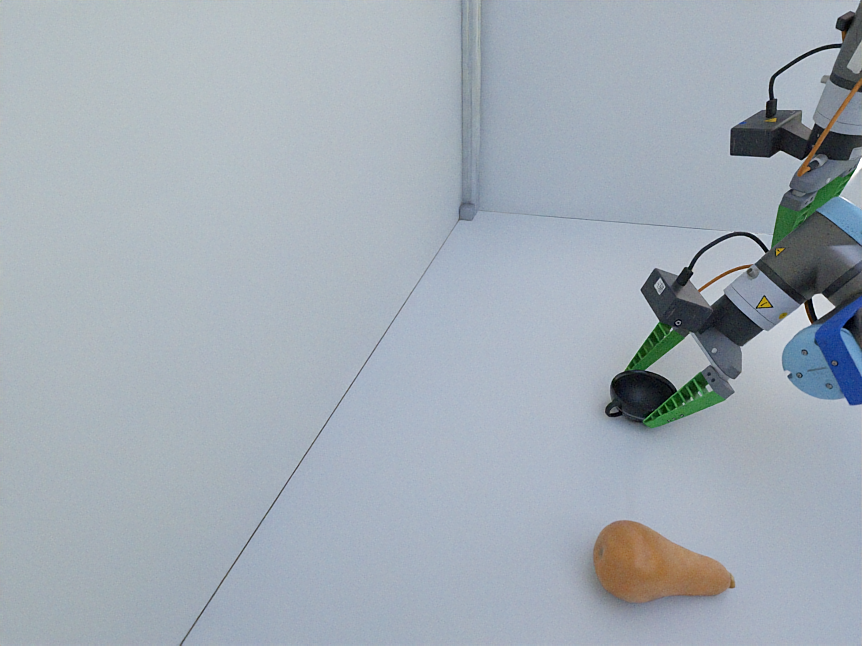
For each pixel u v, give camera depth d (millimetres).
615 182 1179
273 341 587
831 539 578
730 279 1006
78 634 400
